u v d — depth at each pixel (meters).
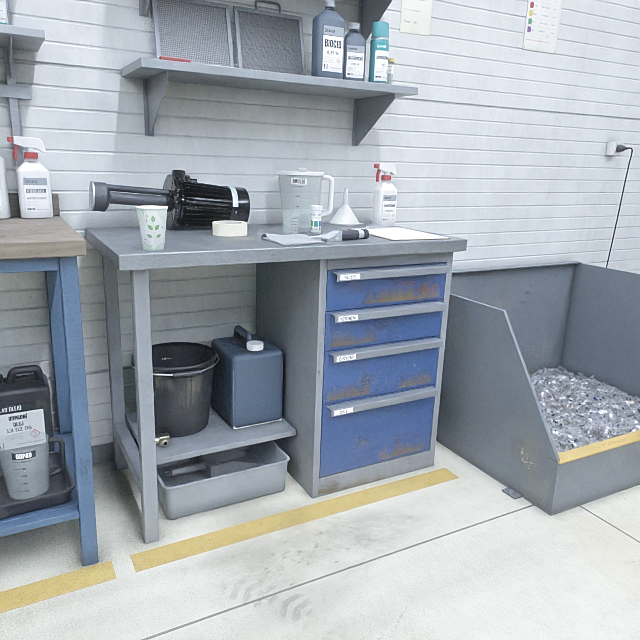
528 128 2.755
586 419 2.560
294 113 2.191
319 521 1.849
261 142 2.158
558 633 1.444
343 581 1.591
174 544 1.719
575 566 1.686
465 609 1.508
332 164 2.317
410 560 1.684
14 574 1.583
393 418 2.056
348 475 2.021
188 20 1.940
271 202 2.234
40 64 1.781
